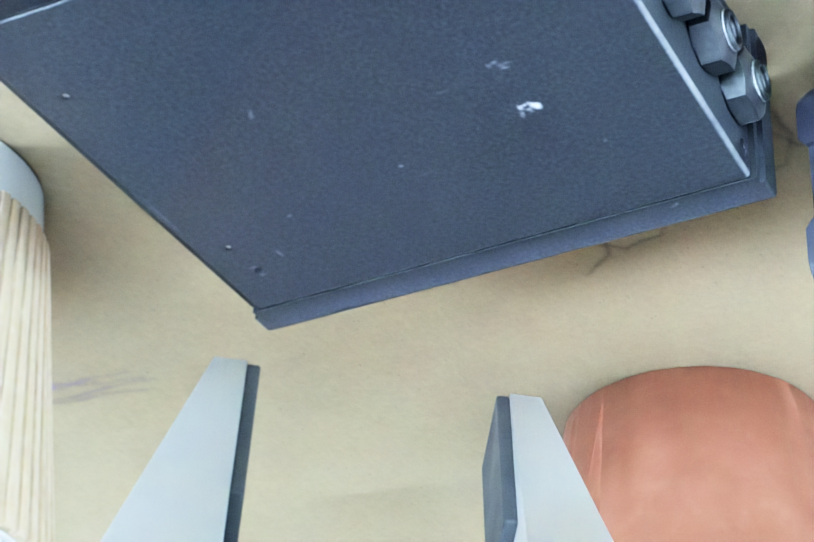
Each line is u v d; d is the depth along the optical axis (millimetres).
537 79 422
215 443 267
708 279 574
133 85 417
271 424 632
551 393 625
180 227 461
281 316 495
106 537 241
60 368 597
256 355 596
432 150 441
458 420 636
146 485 254
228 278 480
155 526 246
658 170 452
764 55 484
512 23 407
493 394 623
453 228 467
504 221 466
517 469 281
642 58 418
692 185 457
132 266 554
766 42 487
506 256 478
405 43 410
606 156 446
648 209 465
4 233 487
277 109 426
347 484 668
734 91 447
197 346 590
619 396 614
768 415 609
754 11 477
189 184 447
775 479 593
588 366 612
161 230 540
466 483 672
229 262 474
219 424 272
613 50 416
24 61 409
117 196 526
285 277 480
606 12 406
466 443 649
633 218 467
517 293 575
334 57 413
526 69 419
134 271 556
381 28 406
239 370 287
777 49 489
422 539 706
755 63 450
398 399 623
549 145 442
